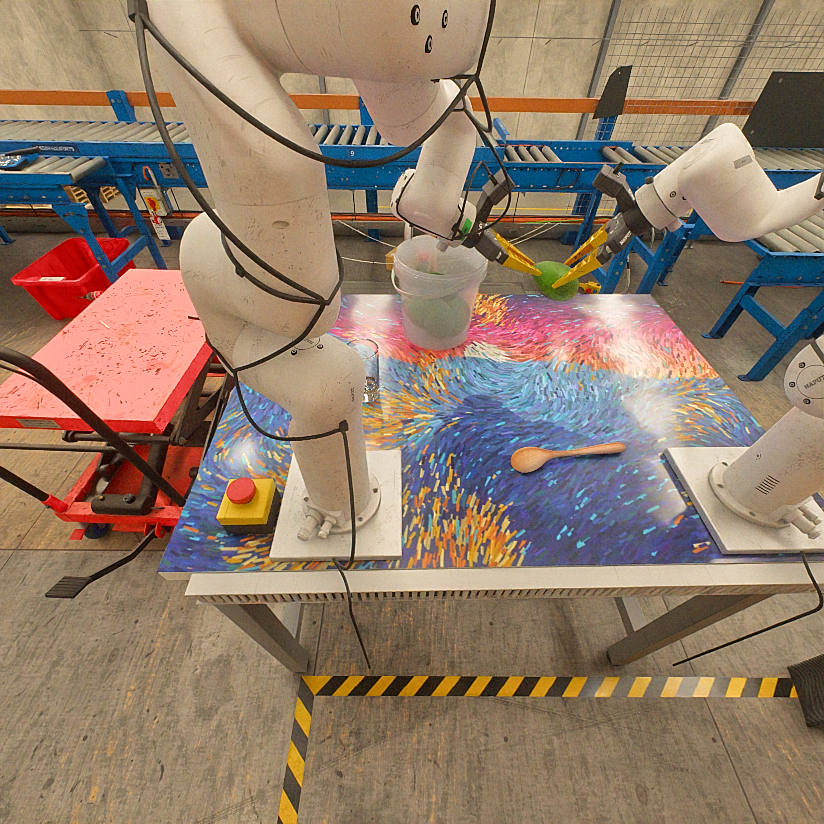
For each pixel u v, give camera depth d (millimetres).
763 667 1231
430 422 762
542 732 1116
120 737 1098
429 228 647
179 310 1456
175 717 1129
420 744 1095
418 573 565
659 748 1095
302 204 273
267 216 268
